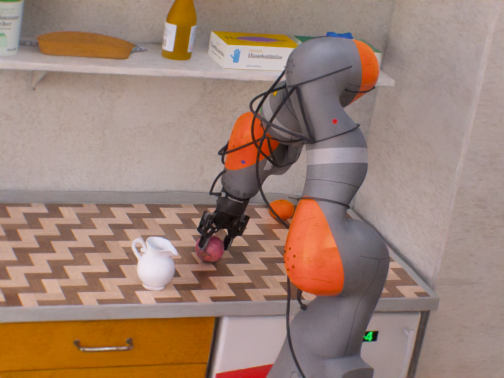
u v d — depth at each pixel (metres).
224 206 3.448
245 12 3.760
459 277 3.695
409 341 3.582
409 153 3.813
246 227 3.794
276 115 3.215
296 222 3.047
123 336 3.303
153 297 3.303
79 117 3.696
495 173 3.607
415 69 3.790
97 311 3.222
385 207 3.935
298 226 3.034
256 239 3.729
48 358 3.250
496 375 3.878
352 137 3.057
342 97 3.115
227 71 3.568
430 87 3.714
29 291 3.223
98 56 3.478
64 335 3.242
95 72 3.426
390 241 3.905
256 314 3.391
